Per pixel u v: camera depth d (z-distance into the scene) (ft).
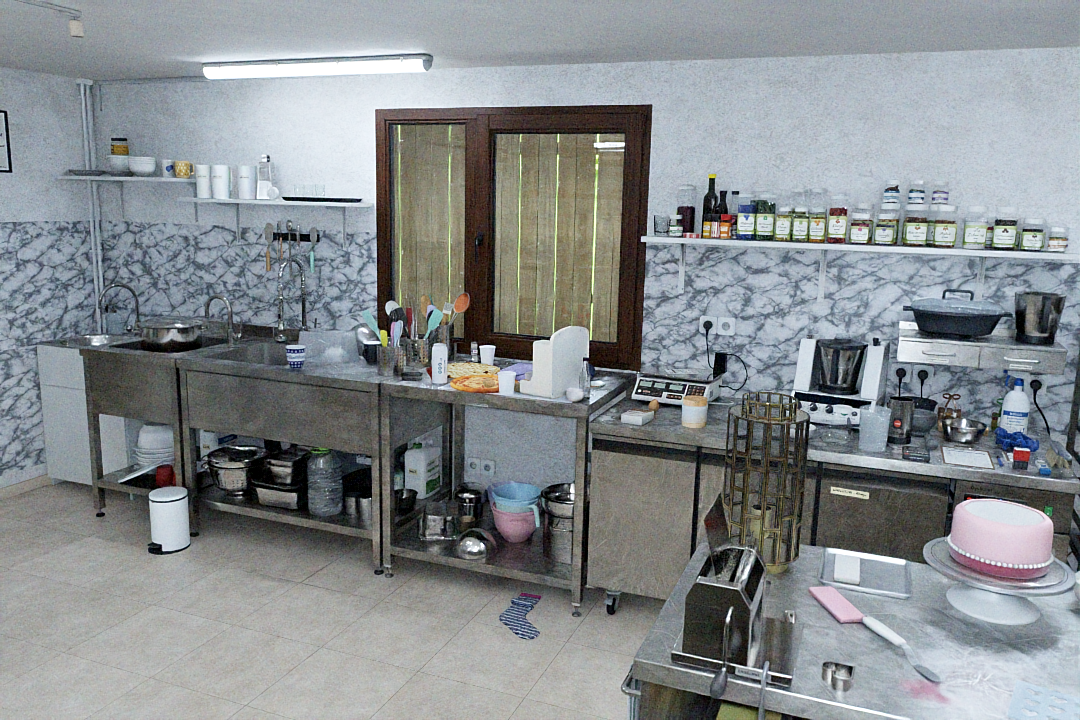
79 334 16.778
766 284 12.472
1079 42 10.345
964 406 11.764
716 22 9.709
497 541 12.972
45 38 11.883
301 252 15.360
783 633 5.268
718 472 10.747
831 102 11.768
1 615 11.426
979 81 11.083
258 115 15.233
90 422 14.596
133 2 9.417
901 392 12.033
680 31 10.278
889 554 10.144
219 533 14.324
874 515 10.135
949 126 11.291
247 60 13.449
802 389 11.656
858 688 4.832
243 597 12.097
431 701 9.730
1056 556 9.488
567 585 11.734
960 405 11.781
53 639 10.855
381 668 10.380
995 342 10.836
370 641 10.996
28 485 16.033
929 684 4.891
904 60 11.360
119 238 16.883
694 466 10.850
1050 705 4.707
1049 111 10.855
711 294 12.789
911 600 5.926
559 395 11.698
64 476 16.205
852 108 11.683
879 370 11.253
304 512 13.491
